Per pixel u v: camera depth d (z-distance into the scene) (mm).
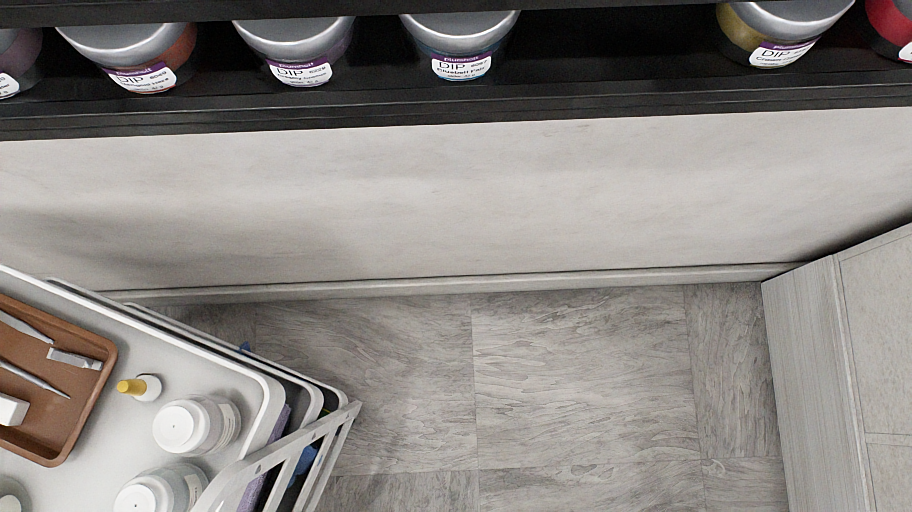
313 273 1267
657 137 688
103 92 330
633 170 783
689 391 1425
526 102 322
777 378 1409
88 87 331
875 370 1093
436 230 1004
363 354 1434
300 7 239
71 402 793
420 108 323
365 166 732
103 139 633
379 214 910
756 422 1414
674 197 894
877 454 1097
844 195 920
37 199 790
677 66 335
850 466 1161
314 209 876
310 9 240
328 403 1264
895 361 1043
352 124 337
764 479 1393
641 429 1409
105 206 826
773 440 1407
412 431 1405
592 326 1448
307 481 1160
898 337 1034
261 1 235
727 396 1423
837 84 321
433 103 319
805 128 682
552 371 1430
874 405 1100
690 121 652
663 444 1404
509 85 320
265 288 1337
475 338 1442
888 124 681
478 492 1384
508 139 676
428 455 1397
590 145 701
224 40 336
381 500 1379
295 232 980
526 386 1424
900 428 1038
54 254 1043
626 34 338
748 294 1464
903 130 699
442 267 1265
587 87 320
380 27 338
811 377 1275
